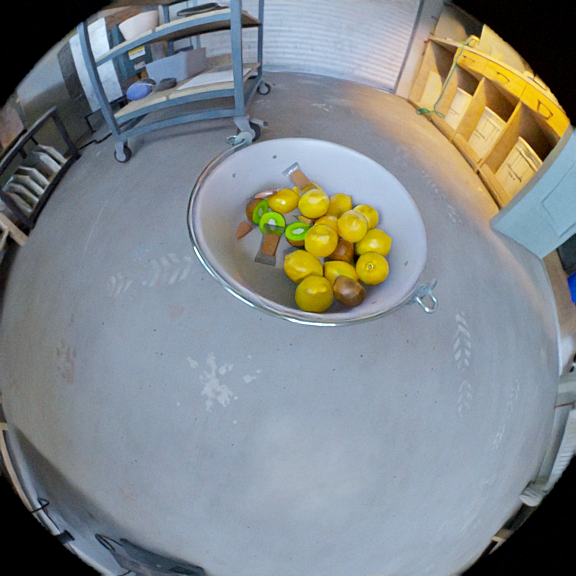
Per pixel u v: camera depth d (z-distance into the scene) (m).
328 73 1.117
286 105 0.728
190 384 0.319
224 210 0.367
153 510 0.197
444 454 0.267
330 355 0.351
